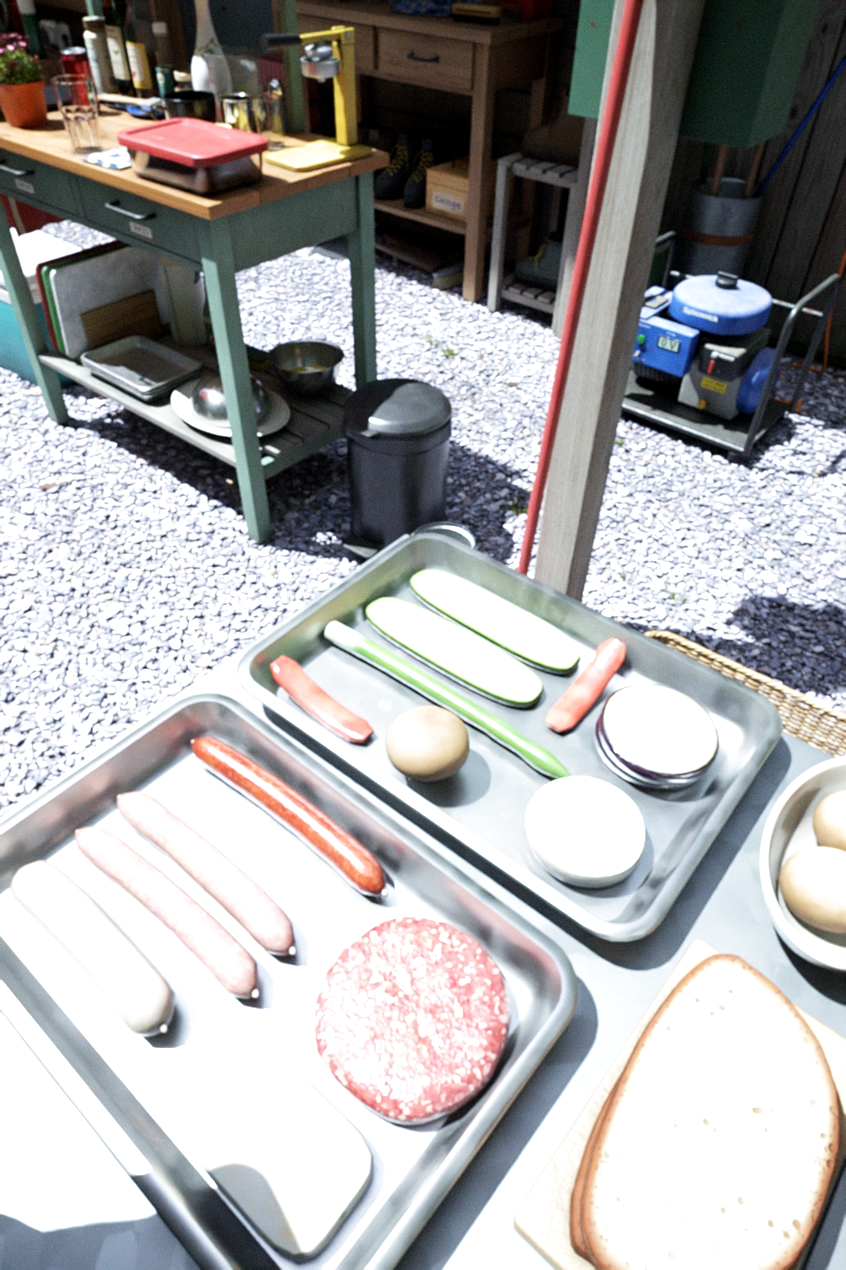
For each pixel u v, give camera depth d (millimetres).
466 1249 344
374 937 422
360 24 2854
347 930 442
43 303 2197
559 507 1625
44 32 4284
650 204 1235
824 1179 330
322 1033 388
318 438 2082
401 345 2907
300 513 2190
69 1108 379
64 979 420
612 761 514
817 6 1126
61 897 421
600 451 1525
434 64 2759
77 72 1890
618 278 1290
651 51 1090
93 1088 366
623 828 468
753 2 1065
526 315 3129
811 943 434
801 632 1886
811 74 2464
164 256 1706
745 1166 333
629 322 1367
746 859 480
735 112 1145
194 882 460
